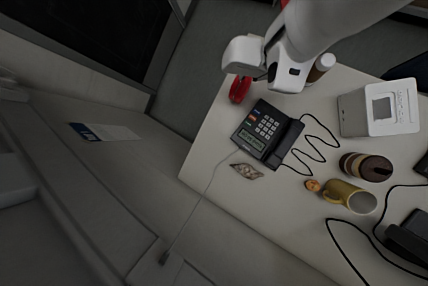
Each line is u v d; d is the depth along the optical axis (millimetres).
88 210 215
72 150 323
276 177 414
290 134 337
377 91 252
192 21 1238
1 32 428
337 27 97
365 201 287
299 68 161
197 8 1213
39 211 192
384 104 235
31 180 198
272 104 405
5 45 450
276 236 422
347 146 347
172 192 433
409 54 758
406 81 236
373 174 275
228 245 333
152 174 468
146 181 415
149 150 638
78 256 167
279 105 399
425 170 276
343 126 336
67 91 706
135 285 154
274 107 393
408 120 238
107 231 201
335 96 349
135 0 774
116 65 891
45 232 174
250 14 1064
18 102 377
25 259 141
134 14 814
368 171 278
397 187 313
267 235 432
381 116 243
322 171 371
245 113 433
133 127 820
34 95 521
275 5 998
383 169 255
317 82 361
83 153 372
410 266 309
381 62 810
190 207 407
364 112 268
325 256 377
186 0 1098
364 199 291
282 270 330
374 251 335
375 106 253
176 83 1331
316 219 381
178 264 205
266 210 429
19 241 151
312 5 100
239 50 194
